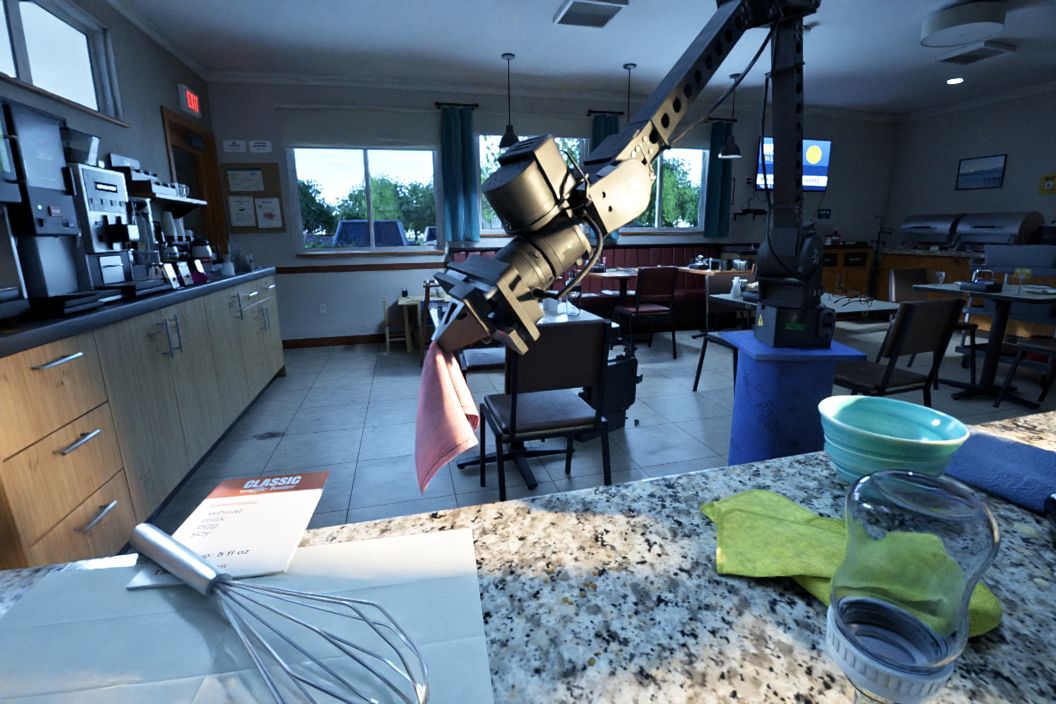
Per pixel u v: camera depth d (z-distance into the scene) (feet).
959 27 10.077
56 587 0.996
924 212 19.666
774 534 1.093
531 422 5.713
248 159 14.630
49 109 7.318
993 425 1.770
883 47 12.618
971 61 13.158
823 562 0.984
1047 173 15.581
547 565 1.069
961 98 17.394
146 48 10.464
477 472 7.567
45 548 4.096
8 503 3.745
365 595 0.982
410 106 15.457
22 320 4.551
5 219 4.222
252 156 14.640
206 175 14.194
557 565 1.069
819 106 18.809
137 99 9.999
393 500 6.786
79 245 5.482
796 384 2.542
